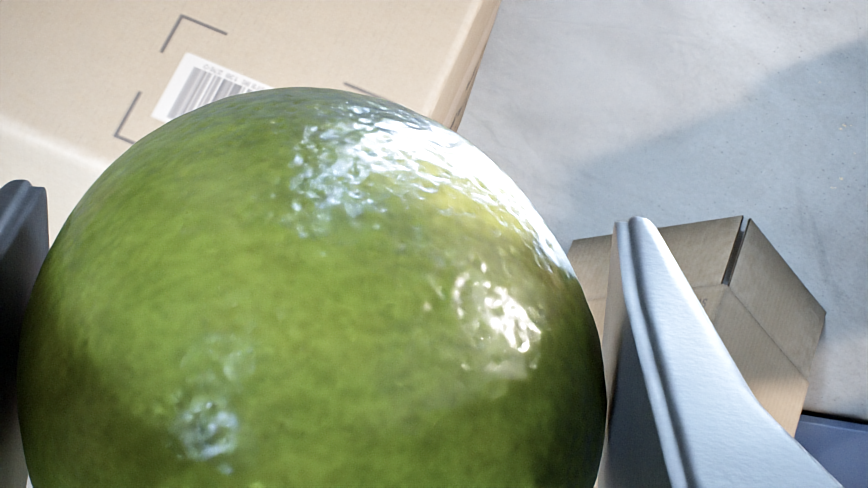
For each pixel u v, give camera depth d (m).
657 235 0.133
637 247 0.130
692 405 0.110
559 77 2.008
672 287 0.125
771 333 2.100
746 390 0.112
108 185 0.124
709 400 0.110
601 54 1.949
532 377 0.117
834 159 1.953
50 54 1.488
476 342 0.115
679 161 2.056
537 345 0.118
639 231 0.133
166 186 0.119
